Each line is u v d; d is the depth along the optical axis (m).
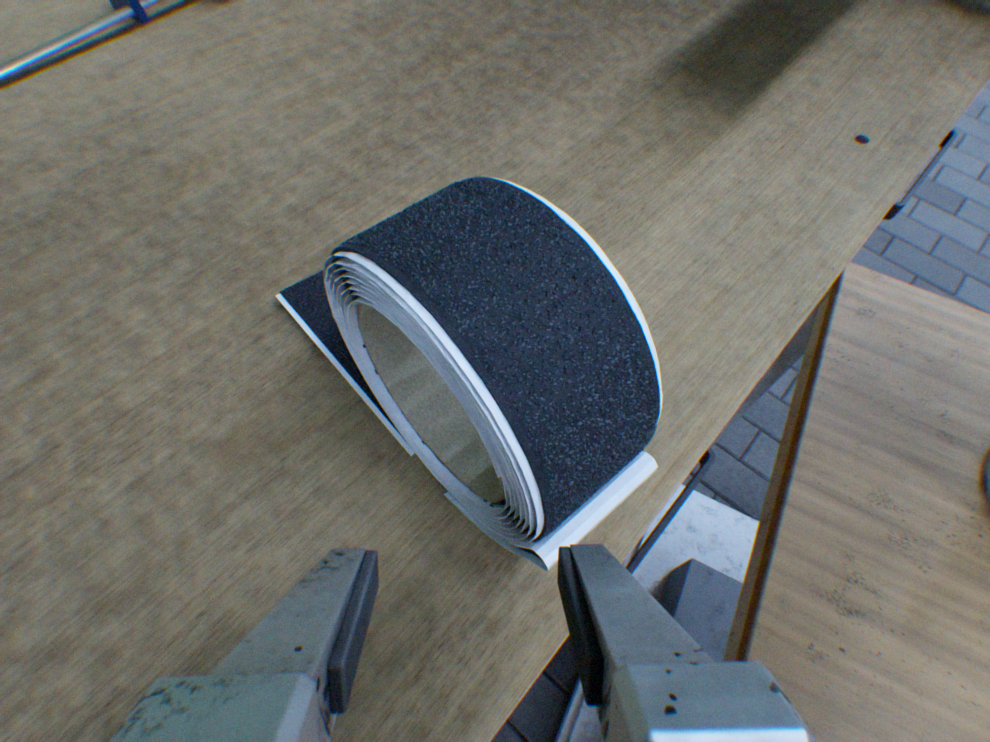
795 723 0.058
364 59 0.394
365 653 0.215
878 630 0.396
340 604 0.081
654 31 0.433
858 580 0.412
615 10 0.444
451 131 0.363
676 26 0.439
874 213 0.351
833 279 0.323
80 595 0.219
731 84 0.407
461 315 0.147
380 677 0.211
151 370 0.267
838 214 0.348
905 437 0.472
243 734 0.056
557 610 0.227
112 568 0.224
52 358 0.267
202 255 0.302
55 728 0.198
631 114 0.383
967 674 0.387
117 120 0.347
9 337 0.271
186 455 0.248
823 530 0.429
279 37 0.399
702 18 0.446
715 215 0.341
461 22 0.423
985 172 1.781
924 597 0.410
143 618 0.216
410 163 0.347
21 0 0.398
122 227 0.307
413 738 0.203
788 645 0.388
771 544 0.424
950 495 0.449
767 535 0.438
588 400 0.158
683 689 0.062
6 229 0.302
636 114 0.384
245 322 0.283
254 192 0.326
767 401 1.329
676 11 0.449
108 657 0.209
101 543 0.228
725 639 0.835
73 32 0.364
